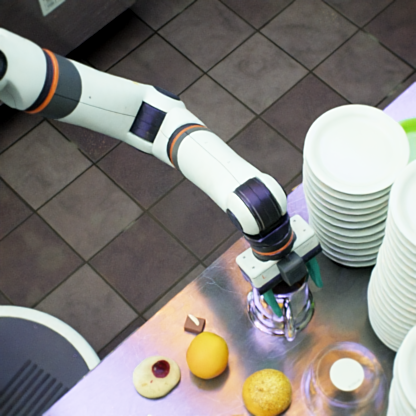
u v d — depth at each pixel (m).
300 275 1.544
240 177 1.512
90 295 2.760
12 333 2.434
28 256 2.823
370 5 3.174
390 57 3.079
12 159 2.972
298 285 1.750
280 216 1.486
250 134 2.976
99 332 2.709
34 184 2.930
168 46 3.137
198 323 1.720
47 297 2.764
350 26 3.140
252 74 3.073
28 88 1.523
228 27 3.159
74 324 2.723
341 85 3.040
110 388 1.691
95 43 3.154
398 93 3.019
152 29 3.172
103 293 2.761
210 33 3.152
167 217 2.862
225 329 1.730
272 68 3.080
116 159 2.956
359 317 1.729
